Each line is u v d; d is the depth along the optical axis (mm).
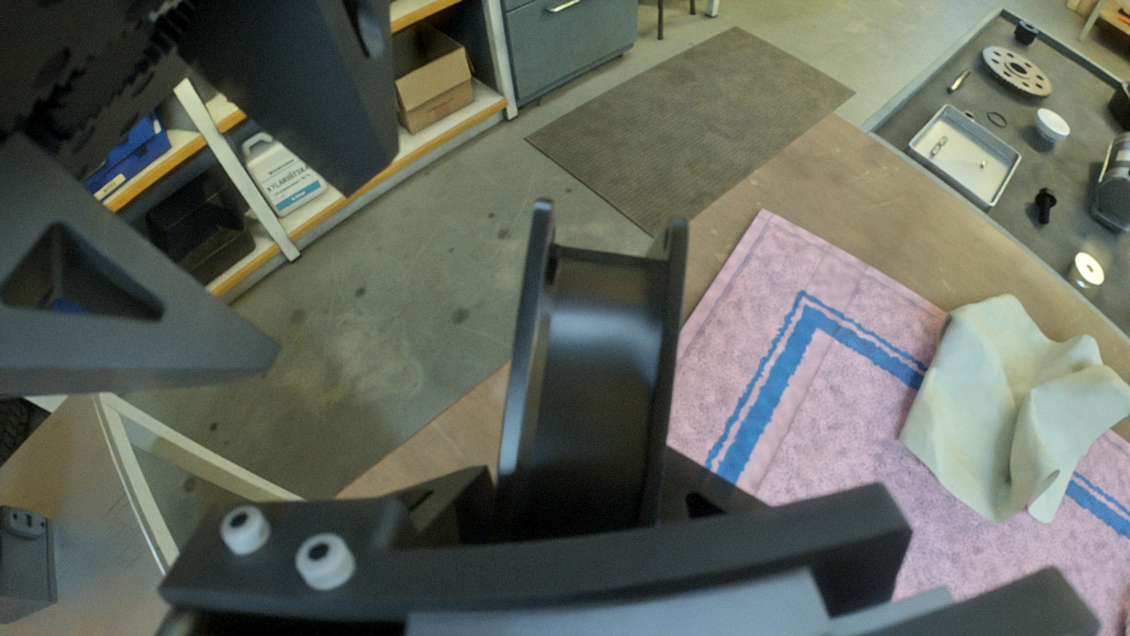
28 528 356
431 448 324
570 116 1831
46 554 372
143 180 1021
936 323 346
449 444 325
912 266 378
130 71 64
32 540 362
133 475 459
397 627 54
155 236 1432
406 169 1695
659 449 81
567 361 88
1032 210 458
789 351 342
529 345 83
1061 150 511
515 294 1459
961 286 366
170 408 1312
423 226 1603
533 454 81
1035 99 566
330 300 1480
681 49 2051
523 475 80
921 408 295
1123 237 437
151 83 77
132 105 76
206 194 1577
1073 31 2376
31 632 337
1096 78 611
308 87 78
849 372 332
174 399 1327
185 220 1551
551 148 1747
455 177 1705
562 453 81
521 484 80
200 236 1504
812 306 359
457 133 1684
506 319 1420
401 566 51
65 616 350
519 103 1806
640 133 1767
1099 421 248
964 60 607
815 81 1924
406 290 1484
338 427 1278
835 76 1954
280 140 89
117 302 59
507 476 80
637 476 81
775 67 1974
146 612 361
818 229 399
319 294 1493
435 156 1747
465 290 1474
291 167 1414
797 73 1951
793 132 1760
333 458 1235
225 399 1325
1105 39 2367
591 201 1620
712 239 397
